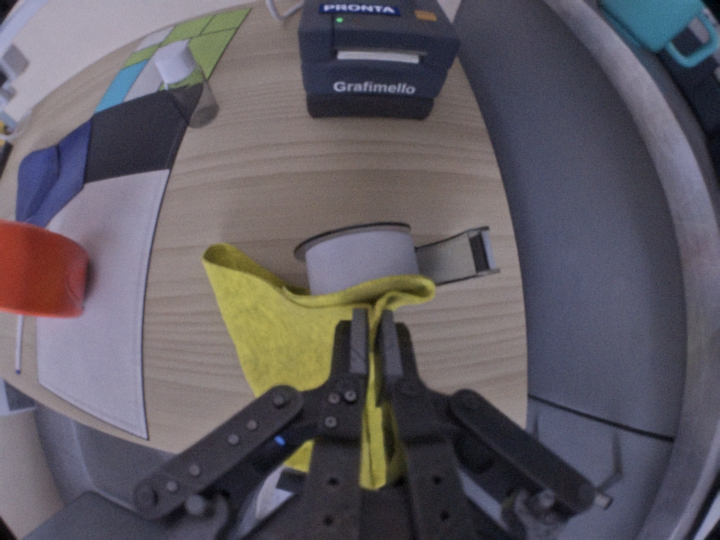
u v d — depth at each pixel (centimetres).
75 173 19.1
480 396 7.2
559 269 22.0
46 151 18.0
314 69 16.0
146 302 18.2
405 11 13.6
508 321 20.2
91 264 18.0
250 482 5.7
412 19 13.4
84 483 61.3
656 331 10.7
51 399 14.5
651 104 6.8
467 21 28.7
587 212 17.7
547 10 13.8
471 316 20.1
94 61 24.0
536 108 21.4
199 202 20.1
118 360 16.8
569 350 20.2
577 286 19.5
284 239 20.1
